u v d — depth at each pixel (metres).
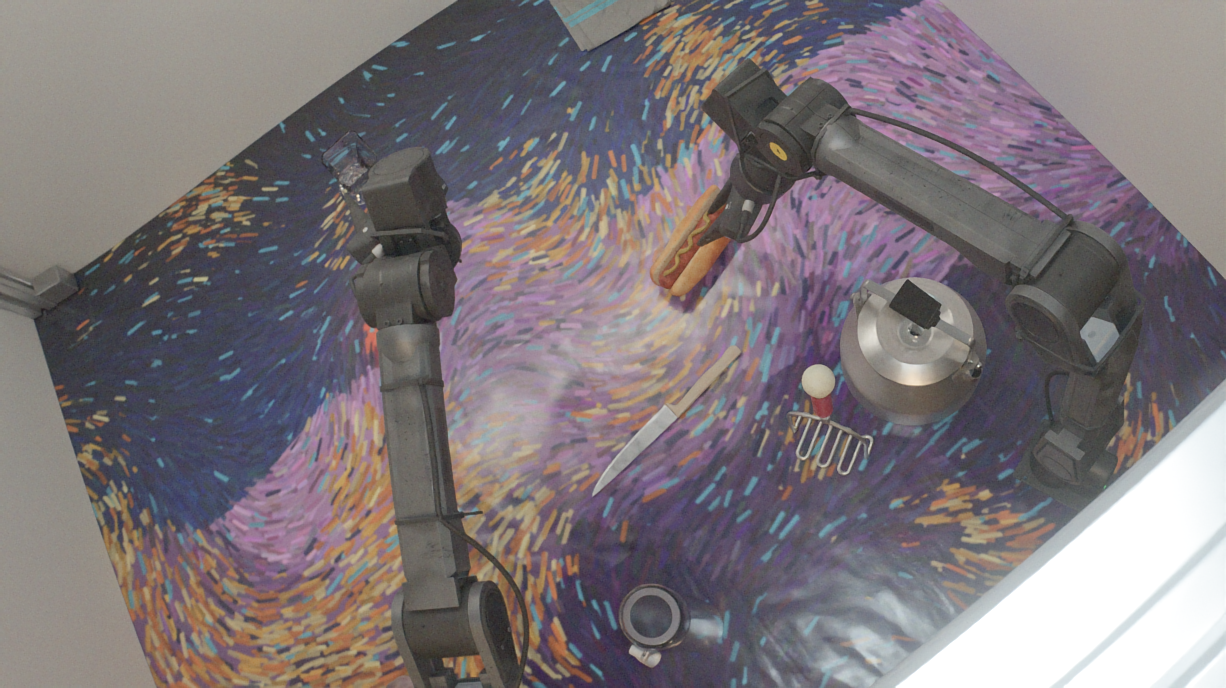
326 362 1.047
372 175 0.676
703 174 1.173
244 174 1.159
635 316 1.090
